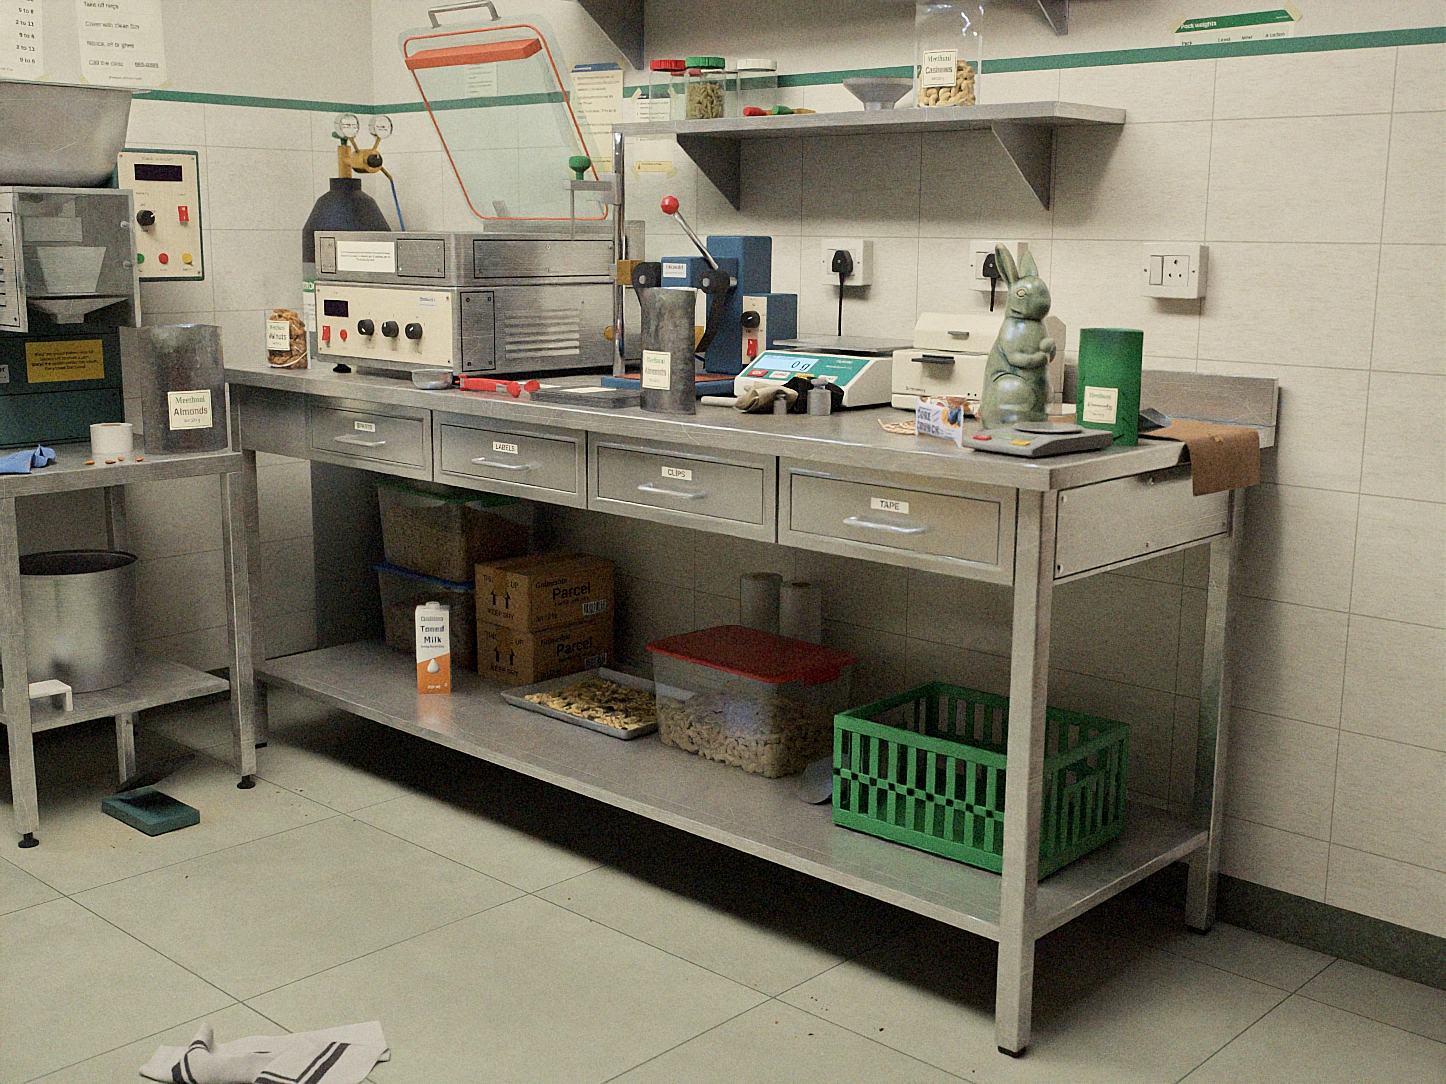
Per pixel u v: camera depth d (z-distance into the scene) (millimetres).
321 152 4210
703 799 2948
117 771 3674
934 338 2880
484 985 2655
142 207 3468
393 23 4211
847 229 3291
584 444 2900
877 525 2431
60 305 3279
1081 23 2883
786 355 3027
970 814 2628
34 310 3461
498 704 3522
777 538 2625
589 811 3450
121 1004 2579
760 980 2682
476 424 3101
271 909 2942
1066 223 2951
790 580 3374
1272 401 2697
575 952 2779
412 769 3706
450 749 3850
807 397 2811
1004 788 2932
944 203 3124
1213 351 2791
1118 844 2750
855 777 2774
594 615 3745
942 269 3147
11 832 3301
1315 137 2622
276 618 4303
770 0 3354
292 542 4307
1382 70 2537
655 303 2788
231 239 4057
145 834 3297
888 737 2715
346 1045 2427
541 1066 2400
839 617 3444
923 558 2422
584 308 3449
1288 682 2779
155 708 4080
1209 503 2655
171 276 3538
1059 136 2936
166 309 3957
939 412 2431
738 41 3427
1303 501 2718
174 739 3905
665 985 2661
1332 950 2788
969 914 2463
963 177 3087
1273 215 2687
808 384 2816
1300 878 2813
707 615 3712
